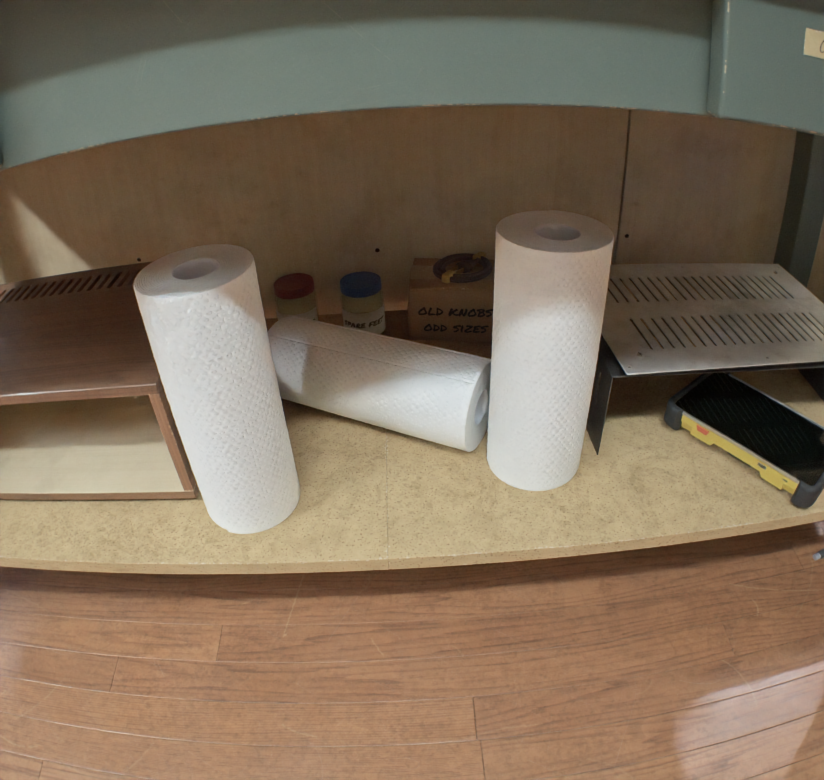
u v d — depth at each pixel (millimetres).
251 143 866
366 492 669
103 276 788
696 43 272
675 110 297
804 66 256
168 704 657
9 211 890
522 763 592
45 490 654
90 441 726
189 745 614
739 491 634
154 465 686
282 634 744
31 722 613
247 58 277
